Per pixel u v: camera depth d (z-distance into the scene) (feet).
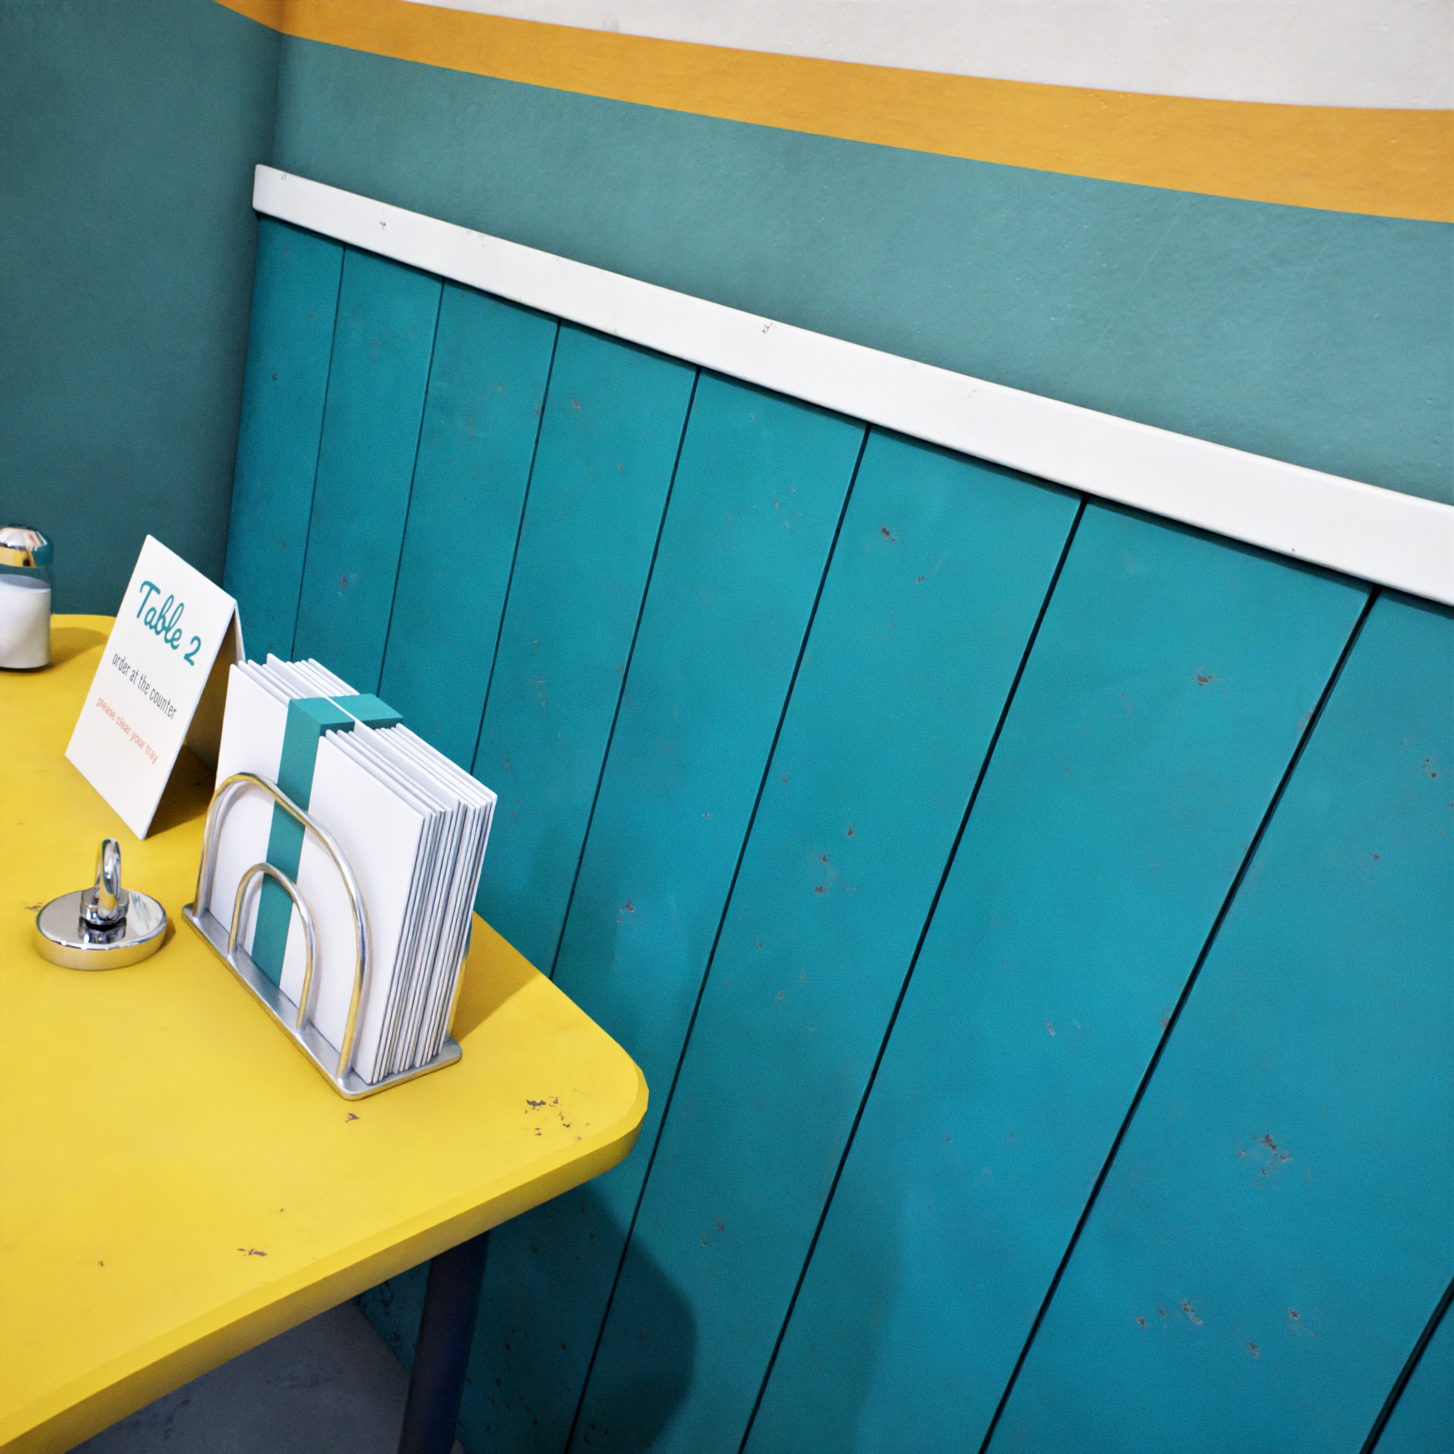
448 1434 1.806
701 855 2.707
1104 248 2.011
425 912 1.427
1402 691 1.754
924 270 2.233
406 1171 1.376
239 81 3.489
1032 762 2.142
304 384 3.589
